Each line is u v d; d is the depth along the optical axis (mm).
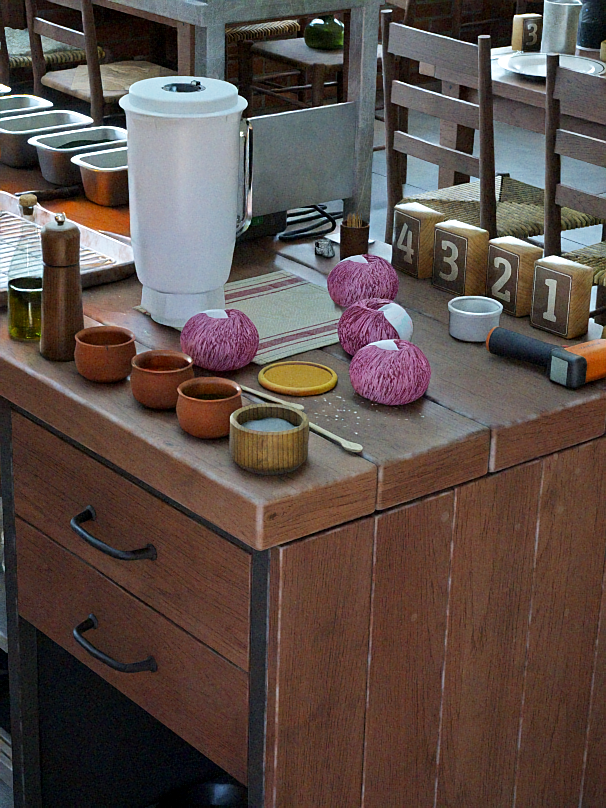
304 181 2616
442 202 4517
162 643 2182
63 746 2611
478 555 2157
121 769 2698
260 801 2090
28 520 2379
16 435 2353
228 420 2034
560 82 3933
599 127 4319
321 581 2001
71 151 2918
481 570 2170
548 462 2185
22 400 2256
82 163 2850
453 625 2169
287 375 2217
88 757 2649
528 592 2241
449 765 2251
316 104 5969
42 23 5564
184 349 2235
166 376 2098
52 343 2245
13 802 2737
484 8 7723
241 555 2007
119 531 2203
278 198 2596
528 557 2219
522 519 2188
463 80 4547
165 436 2055
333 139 2626
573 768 2423
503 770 2326
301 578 1980
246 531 1935
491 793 2325
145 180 2282
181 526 2091
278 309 2447
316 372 2229
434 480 2067
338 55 6091
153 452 2045
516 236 4330
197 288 2336
